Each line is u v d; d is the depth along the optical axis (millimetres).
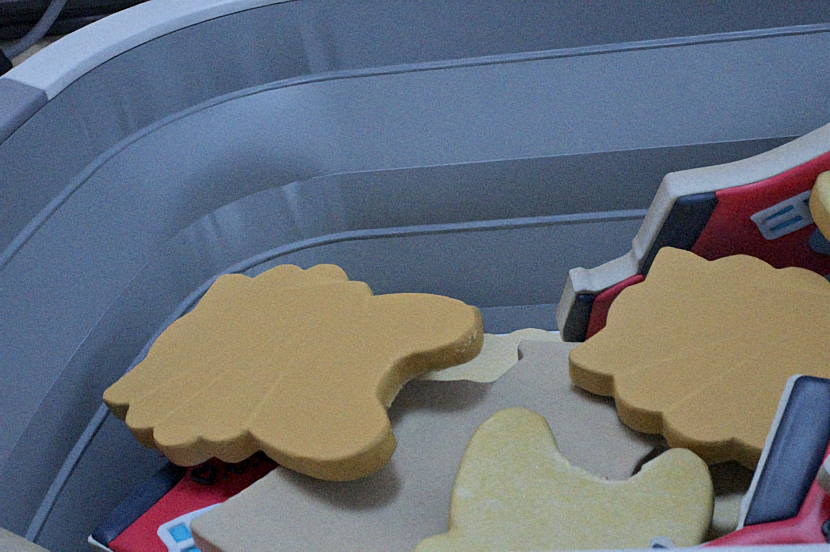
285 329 374
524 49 450
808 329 355
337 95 461
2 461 361
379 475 344
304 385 354
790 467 299
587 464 342
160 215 442
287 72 463
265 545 333
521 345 368
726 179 372
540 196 454
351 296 373
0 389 372
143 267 432
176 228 446
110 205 432
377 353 352
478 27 449
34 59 436
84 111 432
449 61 455
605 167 447
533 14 444
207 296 400
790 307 360
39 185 414
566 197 453
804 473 299
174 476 372
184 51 451
